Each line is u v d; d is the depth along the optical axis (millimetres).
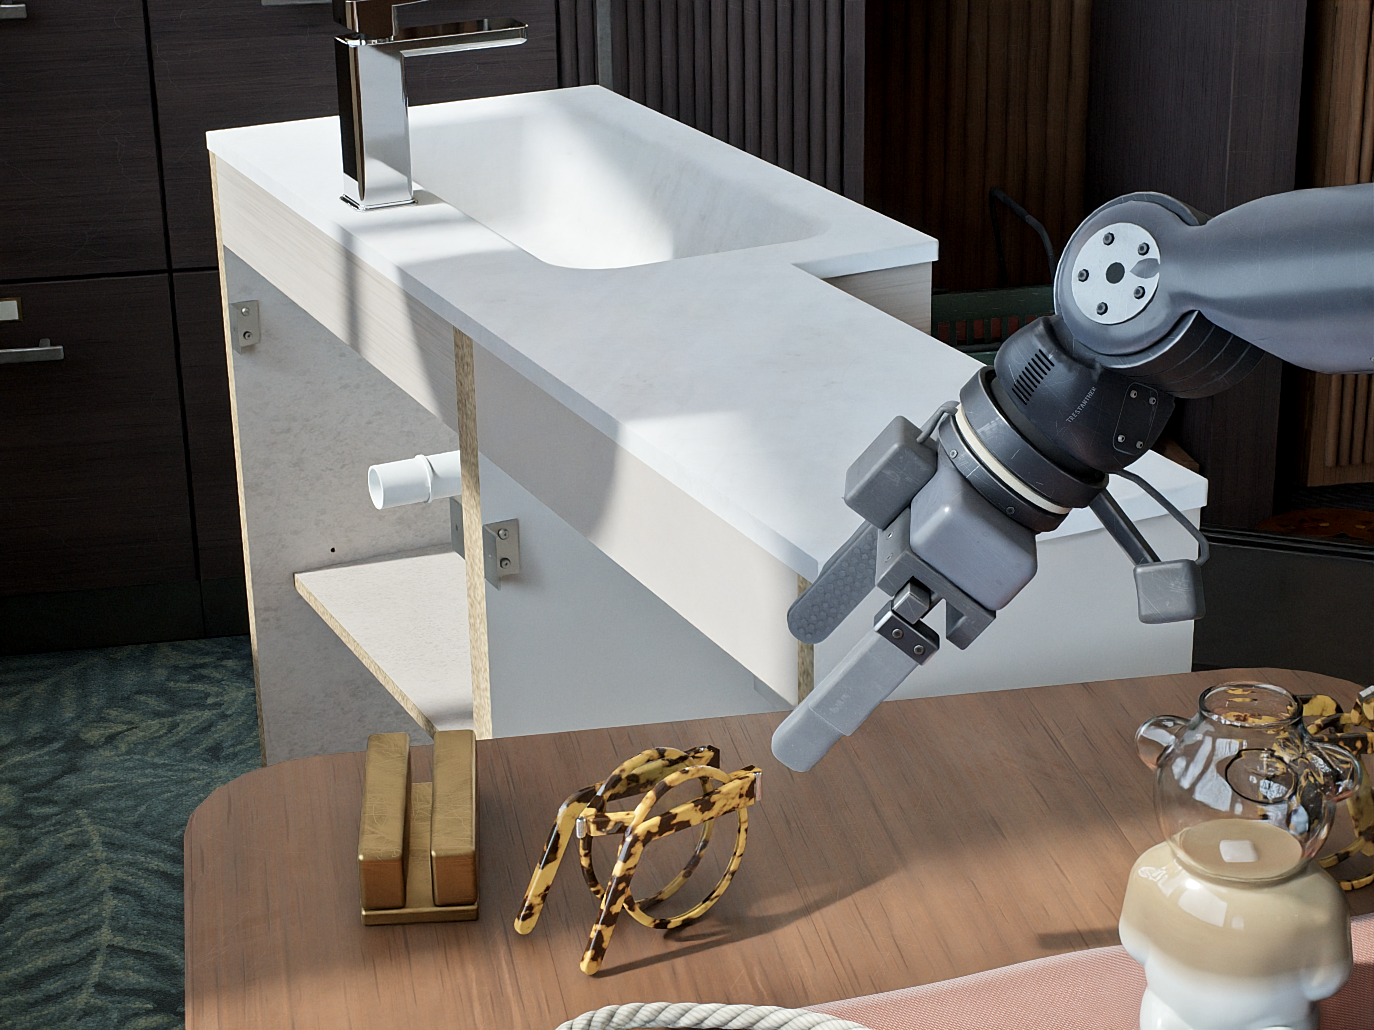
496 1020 1108
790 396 1628
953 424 1068
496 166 2377
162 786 2929
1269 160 3217
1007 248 3758
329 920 1187
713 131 3120
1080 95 3694
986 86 3669
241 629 3300
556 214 2386
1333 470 3418
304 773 1322
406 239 1977
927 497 1058
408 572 2458
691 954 1155
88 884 2728
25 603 3238
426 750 1343
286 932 1178
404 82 2034
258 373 2384
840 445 1545
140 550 3178
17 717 3099
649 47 3069
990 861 1227
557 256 2334
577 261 2316
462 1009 1117
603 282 1863
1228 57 3175
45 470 3122
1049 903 1190
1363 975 1127
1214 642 2631
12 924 2655
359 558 2489
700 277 1870
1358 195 968
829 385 1646
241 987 1136
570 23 3042
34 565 3161
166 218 3062
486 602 1868
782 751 1077
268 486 2424
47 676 3204
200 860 1241
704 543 1509
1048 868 1219
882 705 1383
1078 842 1242
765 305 1805
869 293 1947
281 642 2481
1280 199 991
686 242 2183
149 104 2990
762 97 3115
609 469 1618
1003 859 1228
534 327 1768
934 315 3521
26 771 2969
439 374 1870
